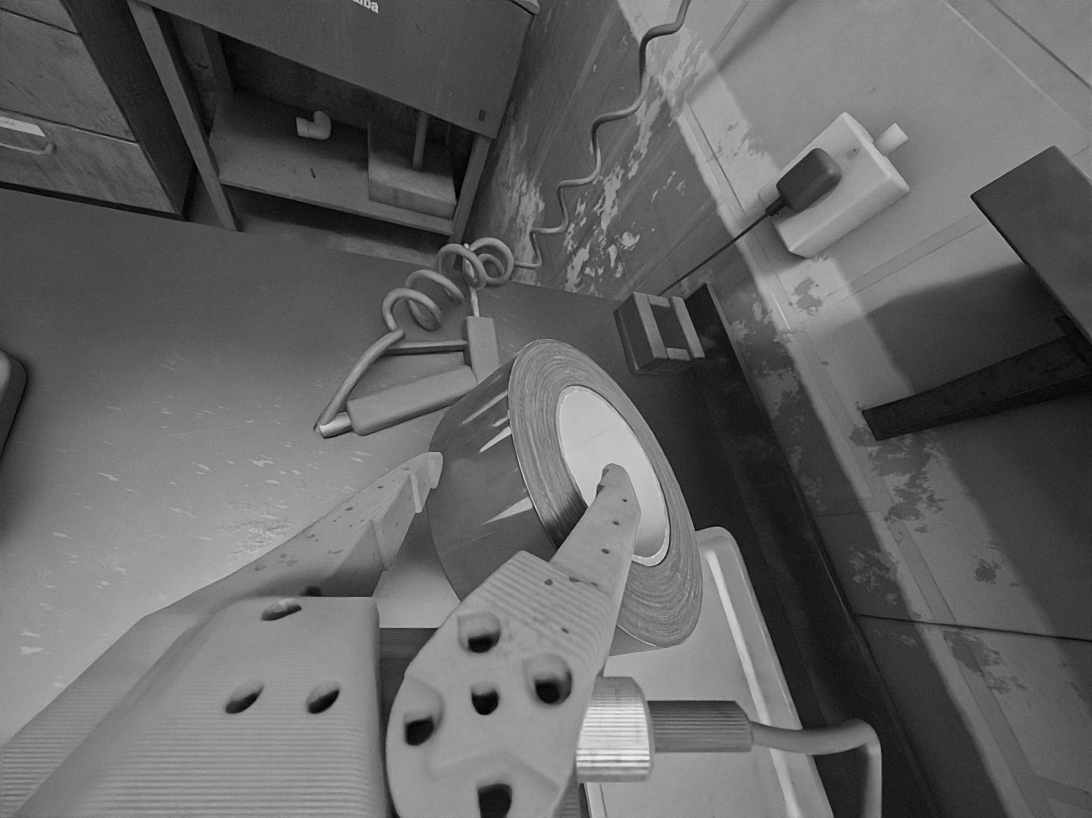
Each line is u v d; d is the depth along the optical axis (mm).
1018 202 148
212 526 194
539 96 901
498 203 1177
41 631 155
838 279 340
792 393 378
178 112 797
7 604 154
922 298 289
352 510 82
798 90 369
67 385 189
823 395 352
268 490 211
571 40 763
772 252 394
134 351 208
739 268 429
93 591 166
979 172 262
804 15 364
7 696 145
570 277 776
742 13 423
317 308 267
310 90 1172
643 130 572
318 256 284
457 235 1266
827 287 348
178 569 181
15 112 734
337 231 1286
